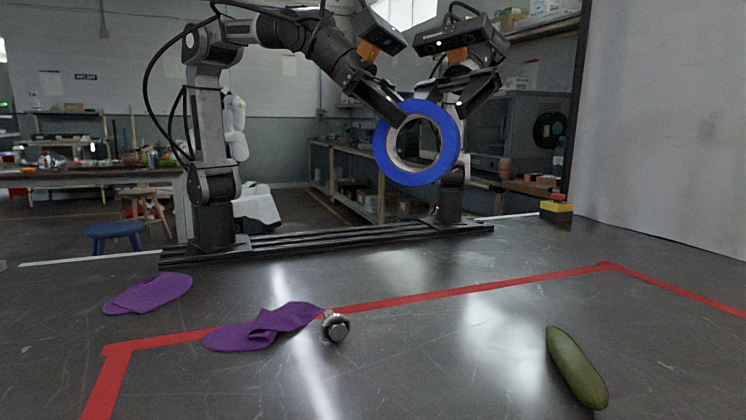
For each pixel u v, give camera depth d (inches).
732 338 21.84
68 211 176.95
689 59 37.45
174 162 106.21
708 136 36.36
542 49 103.31
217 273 29.88
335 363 19.10
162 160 105.67
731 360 19.81
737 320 23.85
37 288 26.91
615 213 45.12
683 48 37.81
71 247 128.98
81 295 25.95
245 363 19.00
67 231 146.61
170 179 101.45
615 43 43.93
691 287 28.53
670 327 22.91
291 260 32.81
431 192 163.00
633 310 24.91
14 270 29.96
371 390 17.23
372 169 224.27
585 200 49.34
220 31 26.67
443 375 18.31
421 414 15.87
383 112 21.09
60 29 188.79
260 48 222.83
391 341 21.05
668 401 16.83
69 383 17.44
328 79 240.48
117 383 17.46
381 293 26.83
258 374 18.20
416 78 168.38
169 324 22.47
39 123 193.27
